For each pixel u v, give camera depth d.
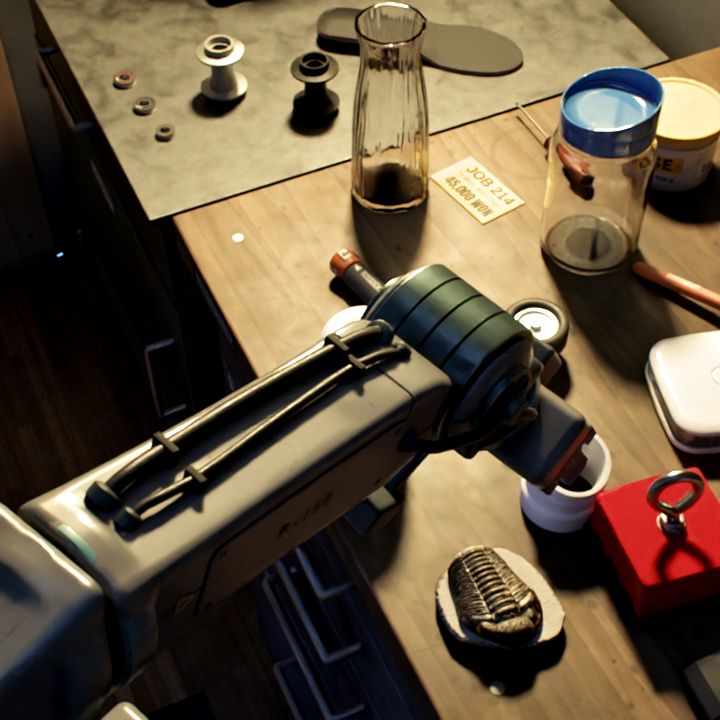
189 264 1.311
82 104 1.794
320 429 0.525
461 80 1.624
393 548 1.053
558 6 1.728
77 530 0.451
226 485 0.490
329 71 1.531
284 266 1.269
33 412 2.300
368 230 1.301
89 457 2.233
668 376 1.127
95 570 0.443
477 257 1.274
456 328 0.592
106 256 2.111
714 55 1.488
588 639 0.998
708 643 0.995
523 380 0.611
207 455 0.499
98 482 0.465
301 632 1.544
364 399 0.544
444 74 1.632
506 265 1.267
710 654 0.988
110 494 0.463
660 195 1.331
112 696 1.939
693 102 1.314
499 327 0.595
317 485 0.520
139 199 1.483
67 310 2.463
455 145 1.387
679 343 1.152
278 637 1.738
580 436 0.711
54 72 1.961
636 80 1.172
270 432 0.517
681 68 1.472
